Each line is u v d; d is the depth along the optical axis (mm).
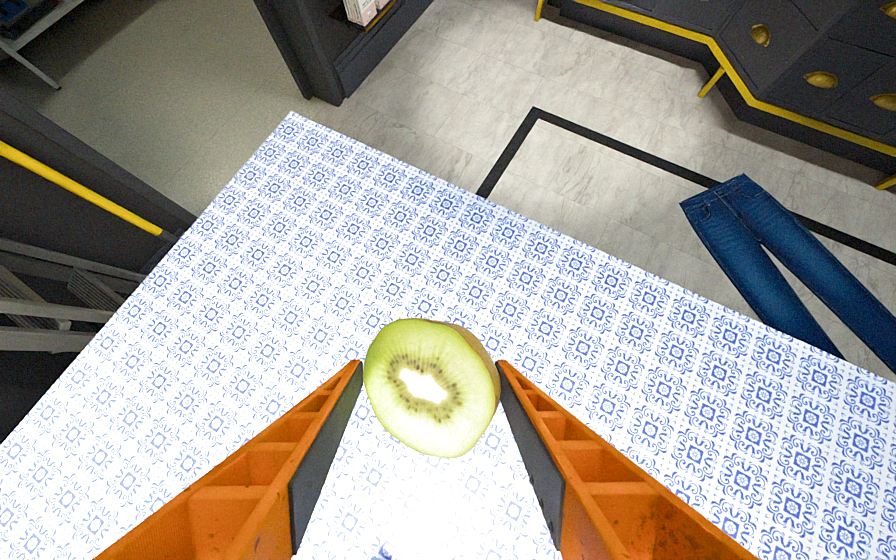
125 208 1165
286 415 94
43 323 719
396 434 132
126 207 1166
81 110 1906
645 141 1646
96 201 1000
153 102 1899
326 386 114
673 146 1628
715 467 406
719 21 1532
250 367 474
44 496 432
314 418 93
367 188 563
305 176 577
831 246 1423
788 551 376
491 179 1618
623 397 437
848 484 393
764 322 1328
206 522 64
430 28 1986
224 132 1799
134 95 1925
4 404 668
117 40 2090
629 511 67
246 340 487
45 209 983
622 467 75
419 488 414
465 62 1881
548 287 490
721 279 1400
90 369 484
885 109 1273
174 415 457
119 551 53
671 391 436
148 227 1150
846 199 1491
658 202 1532
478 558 388
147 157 1769
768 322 1328
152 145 1795
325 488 419
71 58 2056
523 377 123
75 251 1099
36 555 411
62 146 942
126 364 484
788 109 1435
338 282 510
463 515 402
